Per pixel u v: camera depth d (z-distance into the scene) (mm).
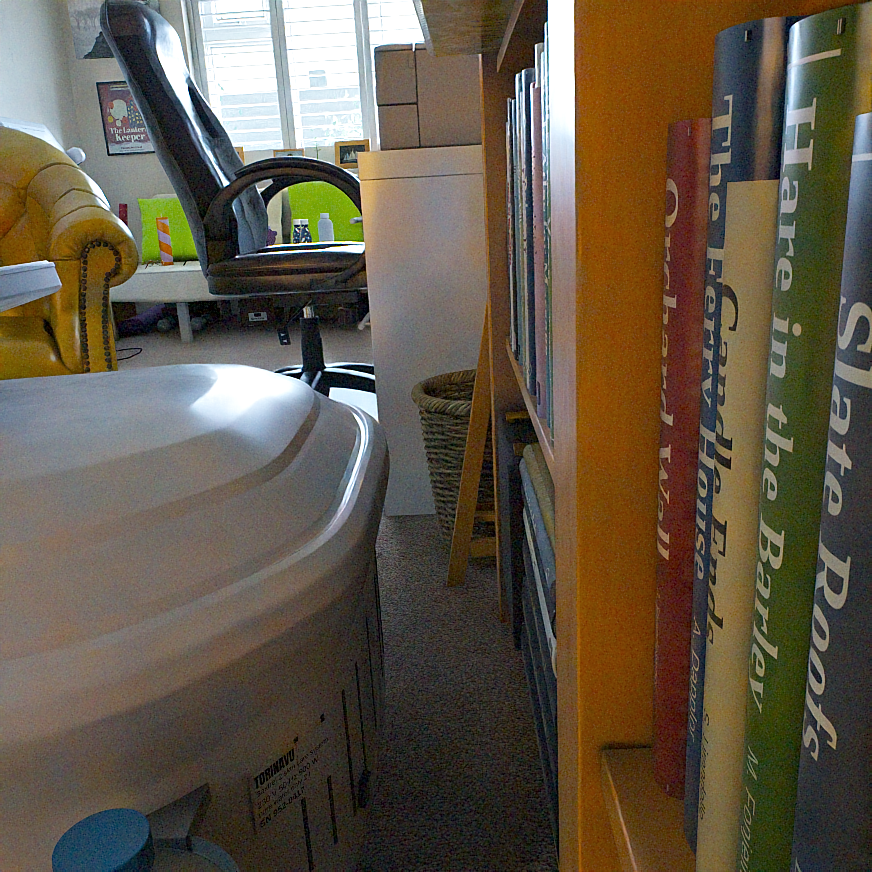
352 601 548
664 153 247
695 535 236
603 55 240
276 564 494
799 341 152
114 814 391
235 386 684
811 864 156
